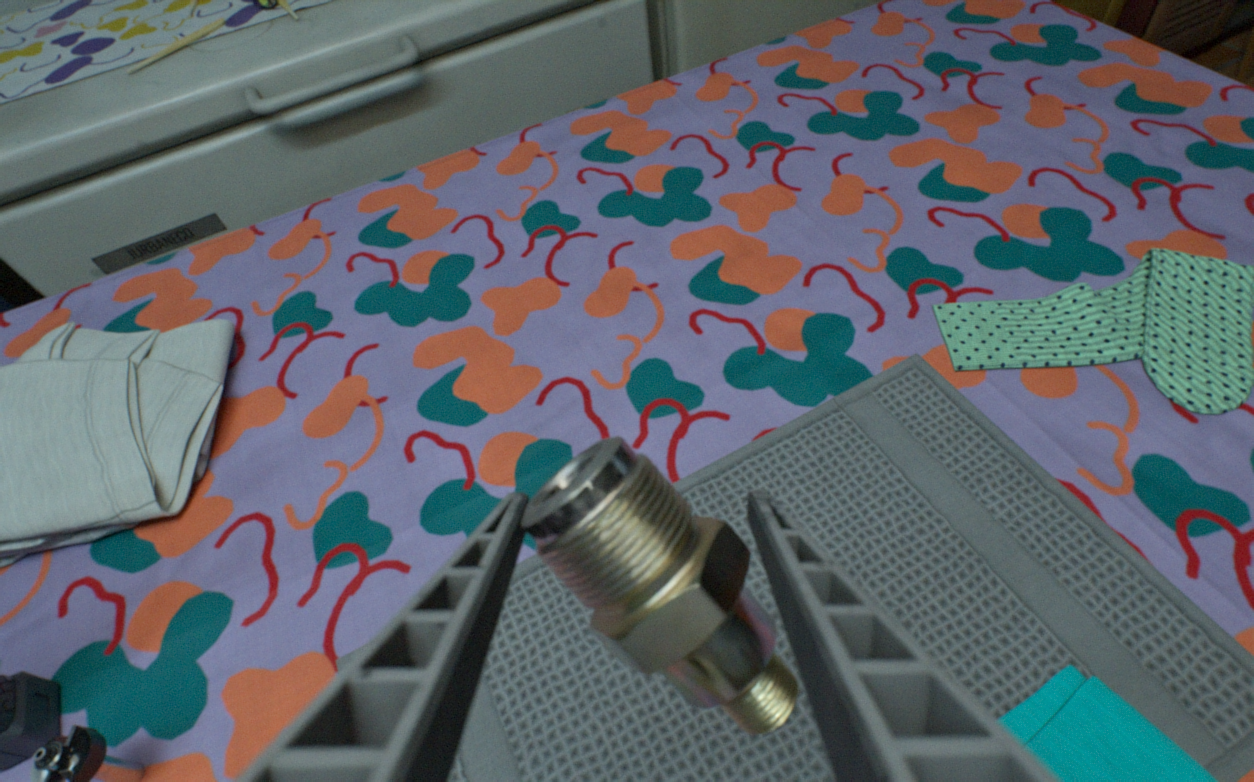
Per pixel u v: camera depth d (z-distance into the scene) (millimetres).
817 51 797
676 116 743
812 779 344
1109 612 379
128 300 645
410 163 984
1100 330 490
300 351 578
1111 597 383
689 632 137
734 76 782
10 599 460
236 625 431
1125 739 332
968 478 438
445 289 608
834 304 547
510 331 567
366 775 76
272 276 645
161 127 804
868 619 106
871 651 107
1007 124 671
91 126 774
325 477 495
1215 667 356
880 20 827
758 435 478
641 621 137
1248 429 441
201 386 525
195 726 395
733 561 147
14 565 476
